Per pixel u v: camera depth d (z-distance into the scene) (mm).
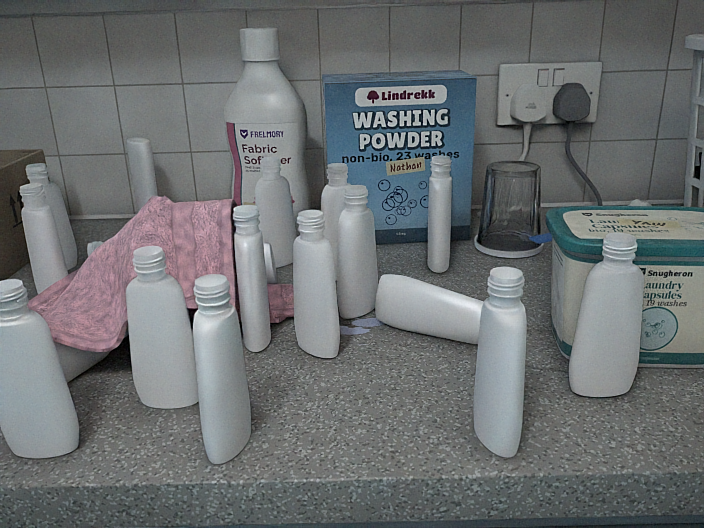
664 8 908
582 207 623
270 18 912
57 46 926
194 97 953
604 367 522
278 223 792
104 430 513
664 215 598
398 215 867
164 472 465
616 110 961
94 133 973
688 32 920
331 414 524
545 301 705
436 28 918
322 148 982
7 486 456
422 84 805
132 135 974
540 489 457
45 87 947
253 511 464
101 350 555
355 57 932
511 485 456
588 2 905
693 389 543
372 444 488
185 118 964
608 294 498
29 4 912
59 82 945
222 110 960
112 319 583
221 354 444
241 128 856
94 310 597
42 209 685
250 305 597
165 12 908
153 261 490
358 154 832
